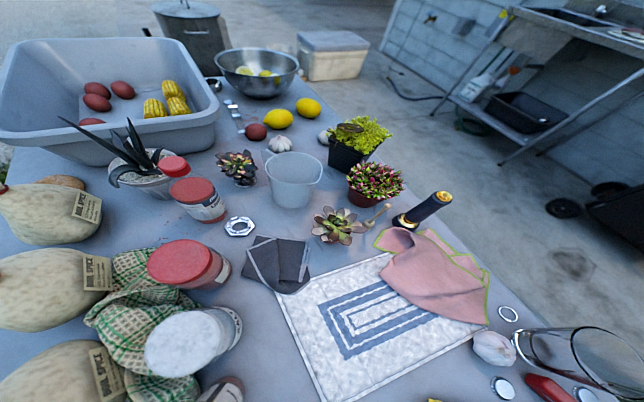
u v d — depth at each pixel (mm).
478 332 333
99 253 350
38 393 180
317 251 390
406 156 1692
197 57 1246
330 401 269
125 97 580
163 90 580
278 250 380
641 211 1157
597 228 1448
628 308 1136
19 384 181
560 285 1174
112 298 249
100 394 201
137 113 559
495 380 300
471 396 290
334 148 452
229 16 3199
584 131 1627
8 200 263
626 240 1317
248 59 661
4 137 314
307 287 347
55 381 192
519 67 1809
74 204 321
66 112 496
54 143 339
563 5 1495
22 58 458
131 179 345
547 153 1851
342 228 345
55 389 188
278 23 3236
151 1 3242
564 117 1610
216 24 1168
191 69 485
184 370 187
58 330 287
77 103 550
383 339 315
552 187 1650
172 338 200
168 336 200
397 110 2091
